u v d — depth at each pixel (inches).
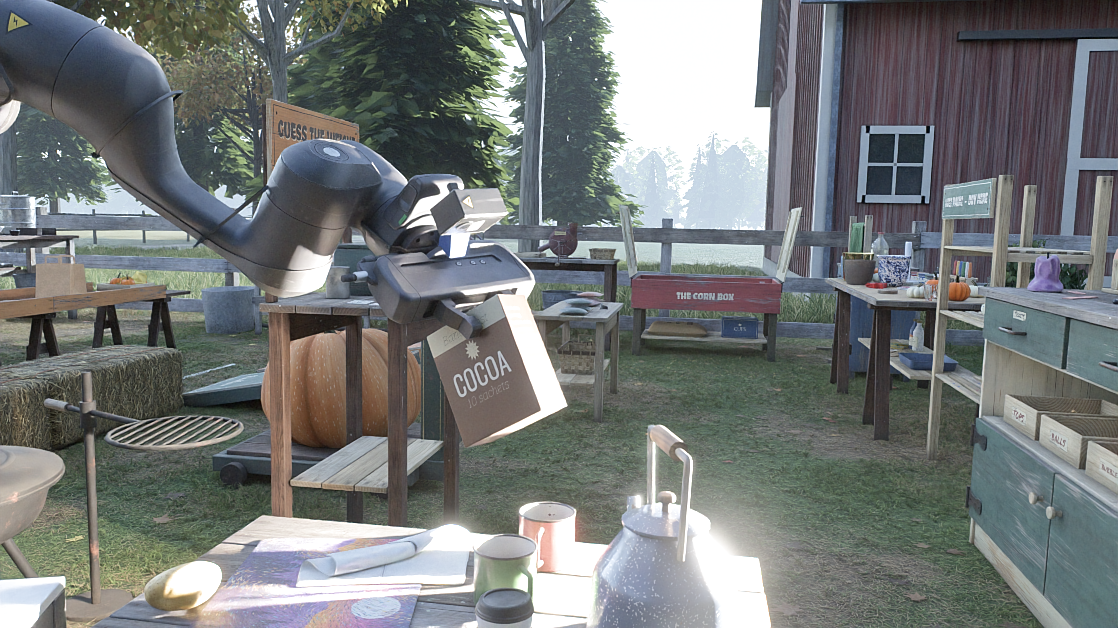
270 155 91.22
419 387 144.21
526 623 35.92
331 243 36.62
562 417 183.12
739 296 265.24
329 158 35.12
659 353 275.98
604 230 313.23
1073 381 110.20
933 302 161.07
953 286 163.14
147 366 171.05
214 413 178.84
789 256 260.86
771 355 266.22
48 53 32.25
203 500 125.37
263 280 36.26
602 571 39.46
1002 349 111.30
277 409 95.06
